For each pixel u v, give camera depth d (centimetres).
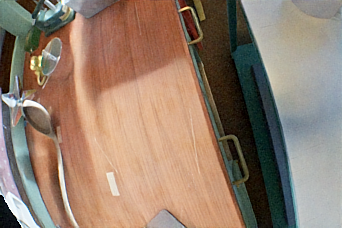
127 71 32.1
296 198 32.3
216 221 25.0
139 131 29.5
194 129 28.8
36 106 26.0
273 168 93.8
